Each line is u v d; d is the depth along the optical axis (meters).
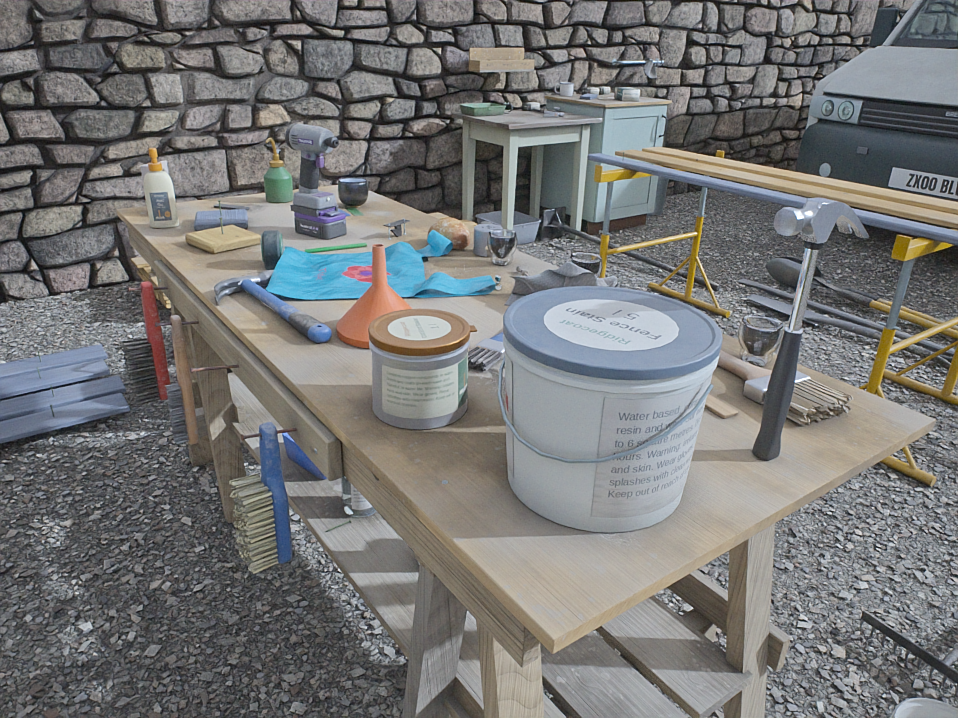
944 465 2.356
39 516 2.003
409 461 0.873
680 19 5.390
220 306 1.319
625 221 4.959
